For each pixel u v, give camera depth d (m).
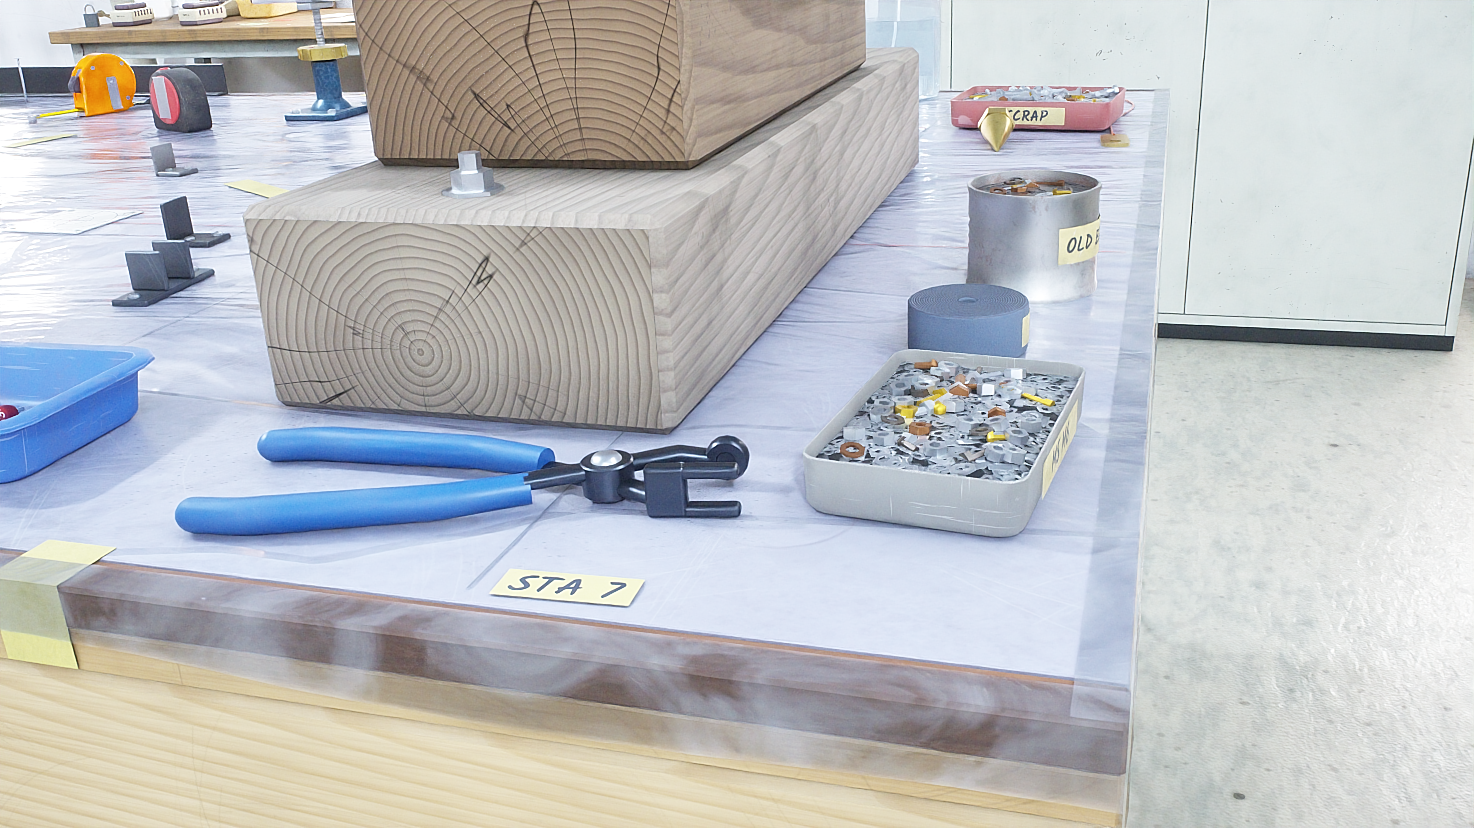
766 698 0.397
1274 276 3.133
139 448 0.593
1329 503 2.380
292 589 0.462
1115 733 0.366
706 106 0.628
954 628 0.416
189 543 0.500
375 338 0.598
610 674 0.412
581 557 0.474
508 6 0.617
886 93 0.952
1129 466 0.524
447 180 0.631
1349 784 1.650
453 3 0.625
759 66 0.704
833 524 0.489
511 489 0.501
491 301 0.573
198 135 1.459
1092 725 0.368
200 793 0.489
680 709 0.408
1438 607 2.031
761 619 0.427
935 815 0.394
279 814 0.481
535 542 0.487
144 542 0.502
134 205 1.110
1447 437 2.627
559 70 0.621
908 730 0.386
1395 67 2.899
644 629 0.426
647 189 0.589
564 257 0.555
